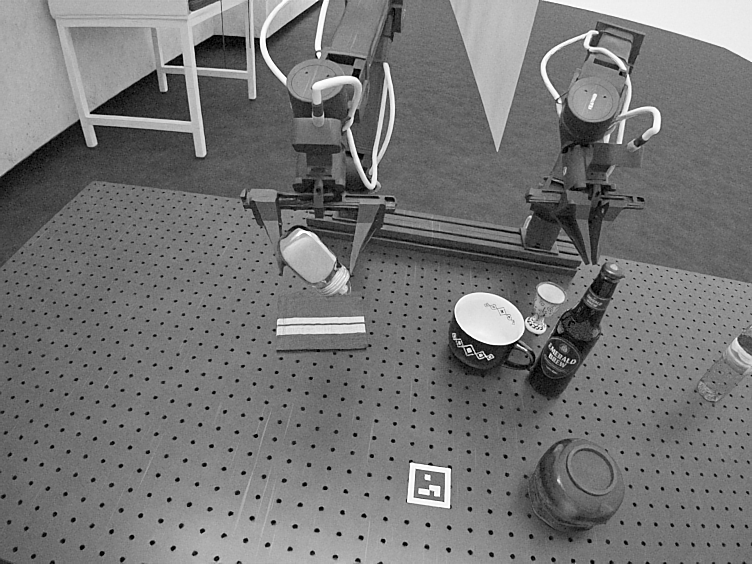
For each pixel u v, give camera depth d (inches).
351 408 23.76
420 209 96.81
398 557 18.32
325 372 25.35
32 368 23.24
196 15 85.75
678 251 95.89
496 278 33.01
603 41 25.12
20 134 84.84
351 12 22.59
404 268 32.85
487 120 141.58
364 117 29.03
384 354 26.73
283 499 19.77
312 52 182.87
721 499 20.89
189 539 17.93
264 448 21.55
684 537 19.36
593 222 22.41
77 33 95.26
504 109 120.56
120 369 23.96
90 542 17.14
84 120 99.79
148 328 26.36
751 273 92.99
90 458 19.96
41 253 30.33
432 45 213.09
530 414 24.41
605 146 18.83
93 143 104.23
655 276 35.33
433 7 308.06
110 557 16.84
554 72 202.63
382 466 21.46
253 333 26.94
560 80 192.75
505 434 23.35
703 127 174.21
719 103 216.19
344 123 19.61
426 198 100.51
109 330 25.90
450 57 198.54
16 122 82.99
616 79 21.34
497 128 126.69
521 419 24.12
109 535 17.51
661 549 18.92
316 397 24.06
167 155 105.26
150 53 129.36
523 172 115.84
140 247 31.84
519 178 112.95
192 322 27.09
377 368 25.91
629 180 120.83
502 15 135.52
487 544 18.98
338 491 20.32
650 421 24.55
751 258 97.98
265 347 26.25
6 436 20.01
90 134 102.35
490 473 21.61
